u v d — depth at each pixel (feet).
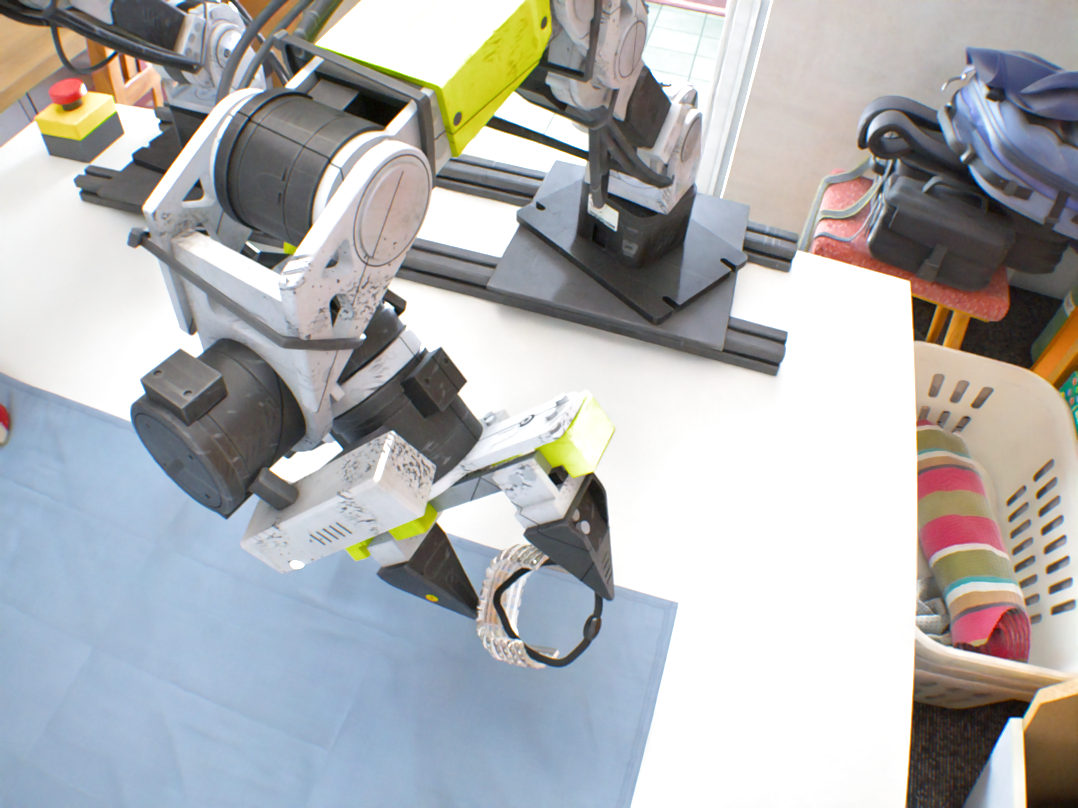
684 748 1.457
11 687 1.403
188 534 1.680
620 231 2.081
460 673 1.528
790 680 1.559
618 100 1.443
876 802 1.392
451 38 0.921
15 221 2.371
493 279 2.127
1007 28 4.827
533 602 1.645
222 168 0.850
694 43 9.541
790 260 2.390
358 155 0.824
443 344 2.118
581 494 1.061
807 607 1.673
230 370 0.913
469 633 1.588
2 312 2.093
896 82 5.364
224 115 0.872
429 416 1.069
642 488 1.857
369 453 0.903
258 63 1.166
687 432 1.976
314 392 0.896
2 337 2.029
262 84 2.306
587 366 2.100
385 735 1.434
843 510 1.847
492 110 1.013
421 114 0.877
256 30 1.235
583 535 1.035
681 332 2.041
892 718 1.508
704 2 10.468
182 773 1.343
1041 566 4.146
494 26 0.927
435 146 0.953
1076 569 3.837
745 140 6.062
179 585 1.599
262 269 0.863
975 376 4.728
